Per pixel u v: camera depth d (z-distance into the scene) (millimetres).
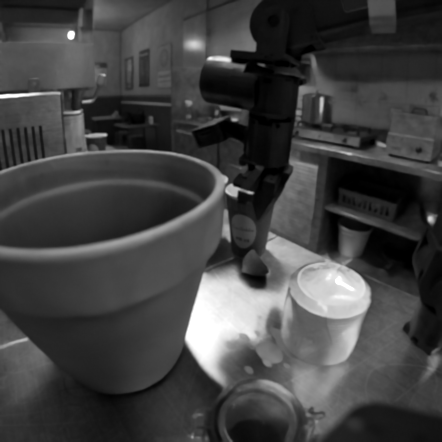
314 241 1774
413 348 257
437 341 240
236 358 268
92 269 123
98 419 179
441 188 1590
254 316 336
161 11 4227
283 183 333
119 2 3888
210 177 266
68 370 176
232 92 302
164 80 4363
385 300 349
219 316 335
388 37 1705
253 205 361
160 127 4681
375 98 1902
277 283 405
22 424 153
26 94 468
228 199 458
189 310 222
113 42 5784
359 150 1577
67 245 298
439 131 1338
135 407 199
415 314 274
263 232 459
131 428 177
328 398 212
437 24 1429
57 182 299
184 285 188
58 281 117
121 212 341
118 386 194
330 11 240
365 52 1888
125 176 344
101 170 334
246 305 357
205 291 384
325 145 1707
